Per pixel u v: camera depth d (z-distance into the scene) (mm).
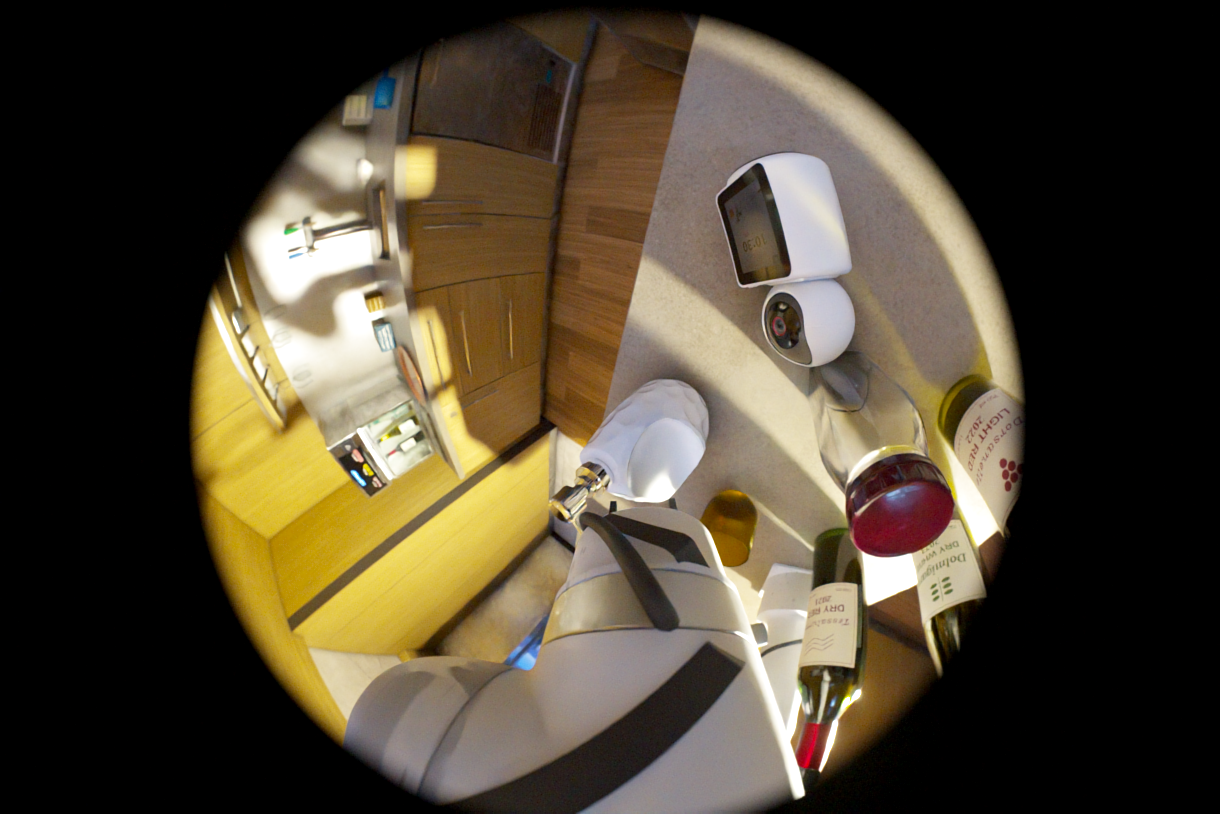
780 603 276
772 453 259
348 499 1160
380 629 1103
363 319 966
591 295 1312
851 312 115
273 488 716
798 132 91
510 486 1932
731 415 271
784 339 151
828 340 126
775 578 325
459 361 1105
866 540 71
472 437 1442
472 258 865
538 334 1494
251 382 413
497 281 1041
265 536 660
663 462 270
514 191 804
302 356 727
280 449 736
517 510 2246
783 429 239
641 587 54
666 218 201
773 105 85
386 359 1210
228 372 364
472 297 979
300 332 671
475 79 327
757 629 65
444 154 487
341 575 825
